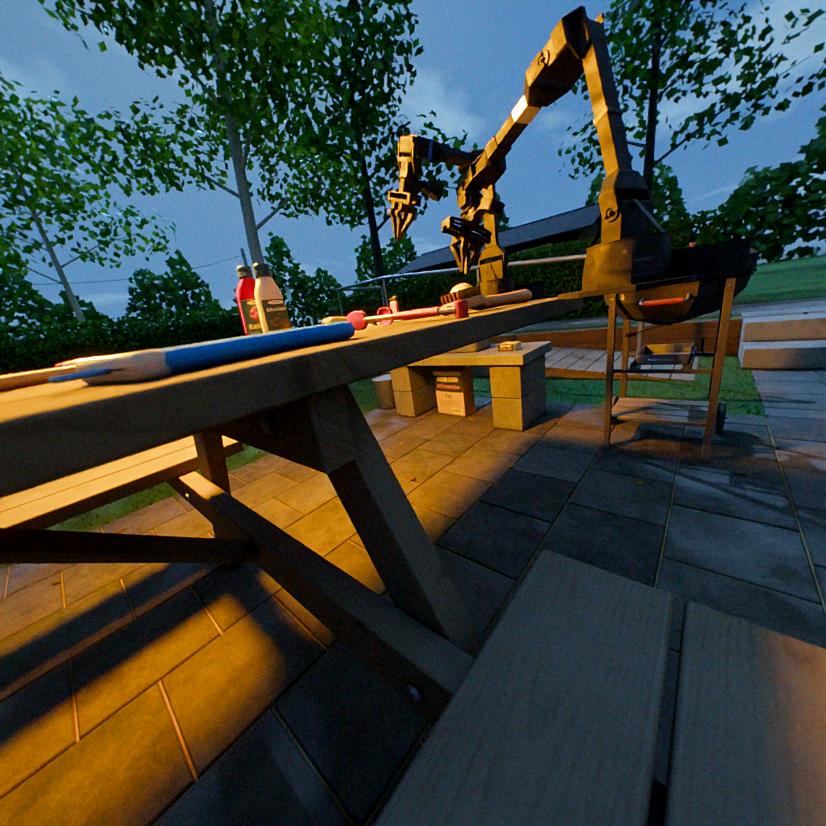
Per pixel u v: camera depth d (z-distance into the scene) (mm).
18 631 1032
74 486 913
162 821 565
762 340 2545
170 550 531
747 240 538
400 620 410
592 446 1637
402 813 223
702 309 1257
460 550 1082
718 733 238
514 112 674
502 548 1063
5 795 638
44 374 425
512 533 1123
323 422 336
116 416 201
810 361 2220
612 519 1116
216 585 1095
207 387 236
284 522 1392
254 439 452
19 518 762
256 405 264
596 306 4836
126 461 1052
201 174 5464
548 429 1915
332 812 545
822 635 689
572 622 332
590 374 2800
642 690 269
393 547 393
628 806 211
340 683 738
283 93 4310
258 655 832
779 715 242
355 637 445
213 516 814
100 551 465
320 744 636
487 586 930
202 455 876
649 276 536
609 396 1509
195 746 663
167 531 1463
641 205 539
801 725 235
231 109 5015
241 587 1069
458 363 2049
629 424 1816
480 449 1792
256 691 748
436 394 2473
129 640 934
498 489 1392
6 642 993
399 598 424
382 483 400
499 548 1065
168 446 1144
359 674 750
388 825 219
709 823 200
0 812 609
